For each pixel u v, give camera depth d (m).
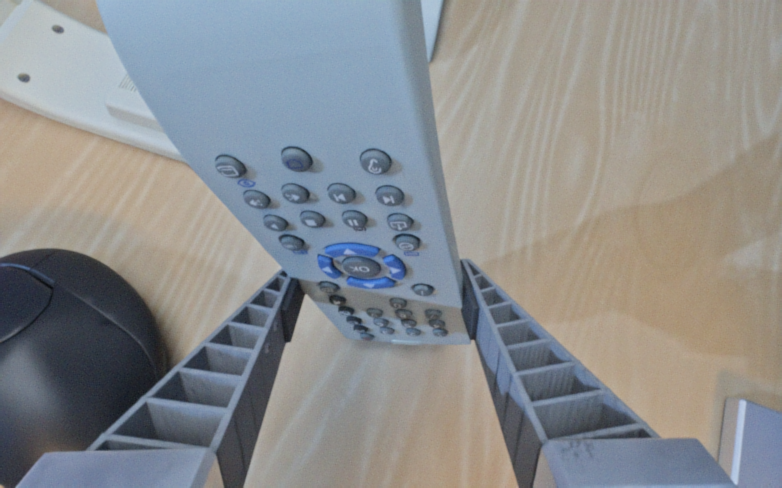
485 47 0.265
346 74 0.071
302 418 0.198
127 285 0.191
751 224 0.240
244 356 0.103
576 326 0.218
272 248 0.124
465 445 0.199
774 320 0.225
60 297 0.173
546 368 0.098
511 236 0.230
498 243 0.228
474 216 0.232
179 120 0.084
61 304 0.171
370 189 0.094
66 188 0.224
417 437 0.198
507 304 0.125
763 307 0.226
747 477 0.191
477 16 0.272
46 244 0.215
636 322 0.220
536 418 0.084
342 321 0.172
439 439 0.199
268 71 0.073
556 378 0.100
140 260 0.215
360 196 0.097
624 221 0.236
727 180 0.248
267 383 0.110
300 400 0.200
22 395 0.150
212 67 0.075
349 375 0.205
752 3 0.289
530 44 0.268
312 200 0.100
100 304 0.178
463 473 0.195
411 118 0.076
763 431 0.197
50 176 0.225
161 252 0.217
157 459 0.071
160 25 0.072
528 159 0.244
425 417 0.201
